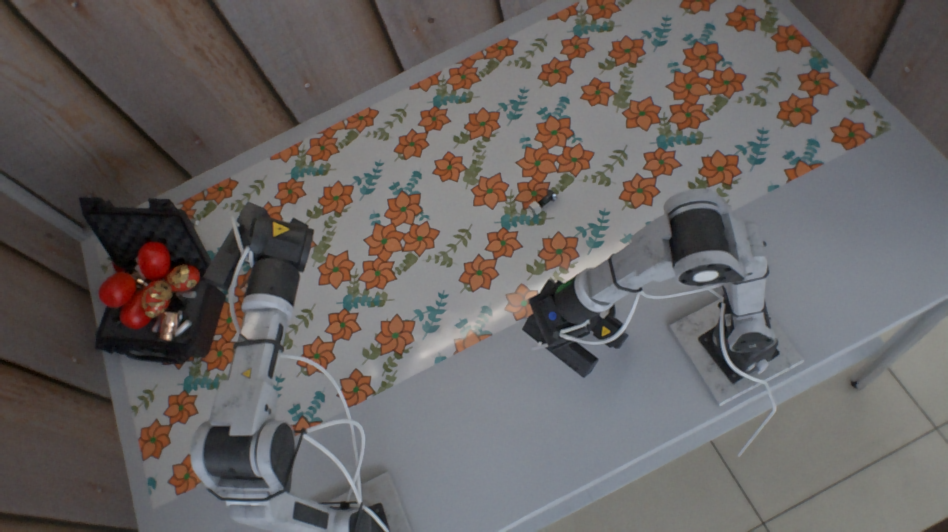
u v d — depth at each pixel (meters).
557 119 1.375
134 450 1.250
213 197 1.455
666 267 0.782
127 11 1.134
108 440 1.230
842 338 1.101
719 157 1.273
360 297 1.292
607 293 0.857
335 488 1.153
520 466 1.112
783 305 1.140
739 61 1.351
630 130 1.333
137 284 1.277
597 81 1.395
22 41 1.100
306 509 0.856
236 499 0.763
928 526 1.683
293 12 1.268
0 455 0.972
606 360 1.157
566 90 1.400
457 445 1.145
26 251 1.271
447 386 1.190
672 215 0.783
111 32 1.151
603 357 1.160
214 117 1.383
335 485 1.155
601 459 1.093
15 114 1.195
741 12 1.399
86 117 1.260
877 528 1.701
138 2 1.130
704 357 1.117
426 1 1.376
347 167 1.422
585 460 1.097
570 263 1.241
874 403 1.820
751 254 0.785
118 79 1.226
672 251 0.799
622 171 1.299
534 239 1.274
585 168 1.316
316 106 1.475
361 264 1.321
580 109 1.374
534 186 1.321
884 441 1.779
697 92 1.340
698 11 1.420
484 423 1.152
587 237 1.256
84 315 1.352
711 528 1.770
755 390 1.093
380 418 1.189
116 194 1.435
